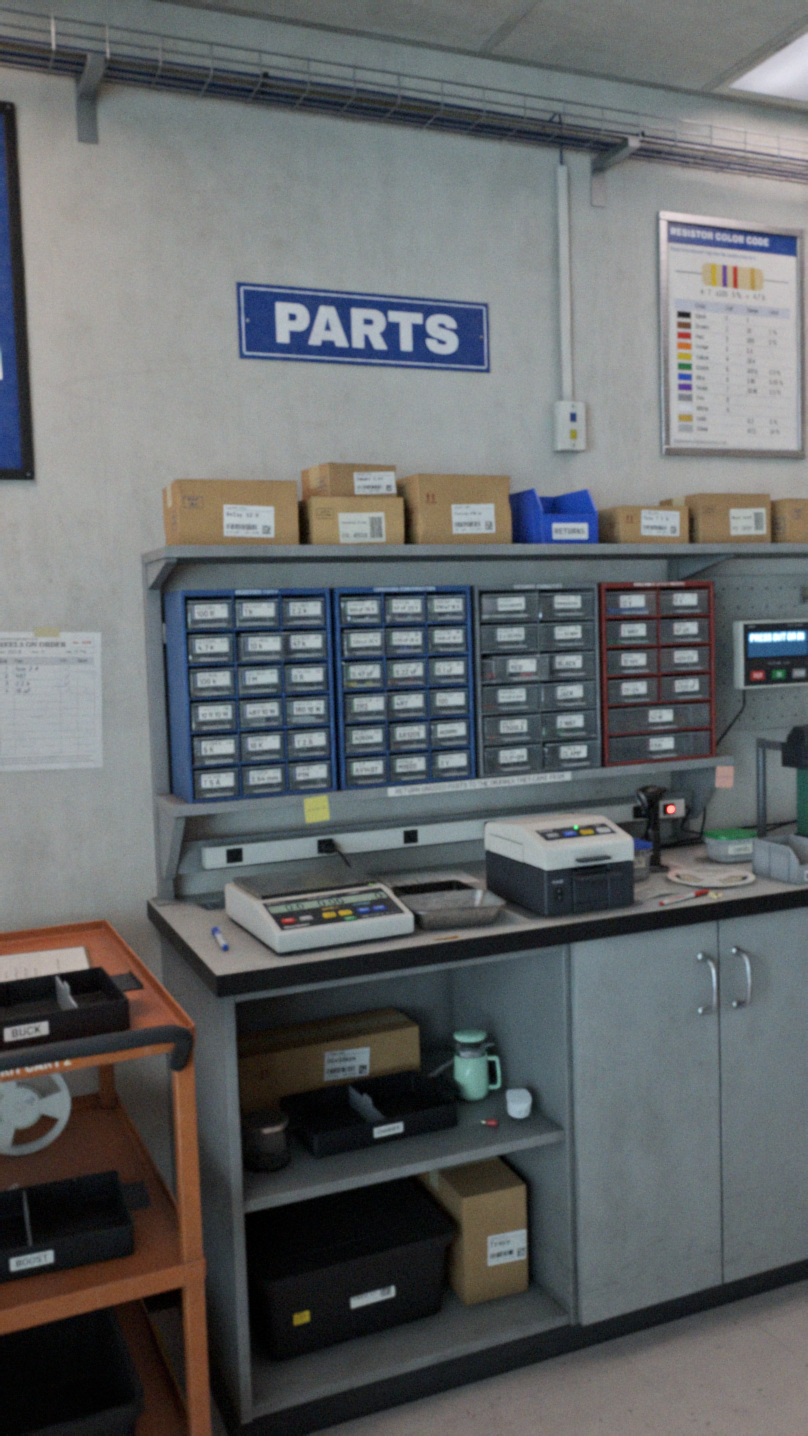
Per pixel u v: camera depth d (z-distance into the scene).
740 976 2.365
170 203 2.426
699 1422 2.125
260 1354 2.187
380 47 2.585
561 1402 2.191
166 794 2.437
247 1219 2.345
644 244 2.873
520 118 2.569
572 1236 2.268
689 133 2.740
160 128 2.410
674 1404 2.175
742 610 3.009
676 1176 2.329
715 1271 2.380
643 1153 2.295
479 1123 2.299
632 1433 2.102
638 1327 2.399
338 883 2.186
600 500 2.863
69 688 2.397
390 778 2.474
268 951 2.044
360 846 2.520
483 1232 2.327
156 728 2.422
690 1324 2.419
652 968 2.281
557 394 2.801
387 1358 2.163
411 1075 2.459
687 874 2.493
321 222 2.553
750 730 3.076
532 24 2.544
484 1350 2.260
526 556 2.577
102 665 2.422
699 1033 2.333
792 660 2.948
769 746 2.797
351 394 2.601
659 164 2.878
